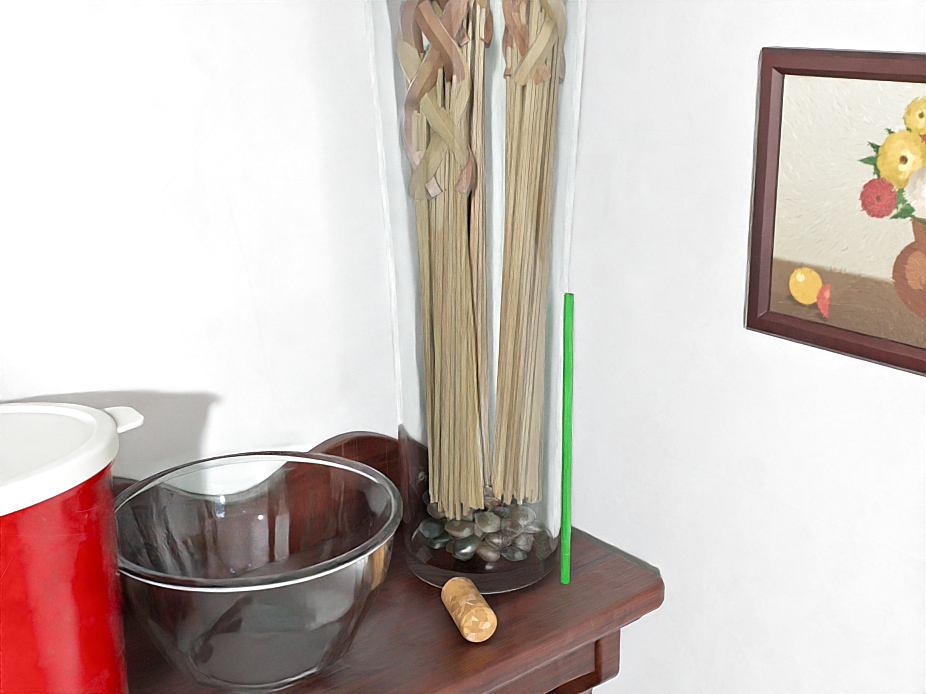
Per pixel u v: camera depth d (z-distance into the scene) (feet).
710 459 2.418
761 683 2.434
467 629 2.205
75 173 2.119
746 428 2.326
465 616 2.201
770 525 2.329
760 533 2.353
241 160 2.325
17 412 1.814
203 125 2.256
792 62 2.019
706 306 2.343
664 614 2.621
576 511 2.788
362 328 2.608
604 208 2.511
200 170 2.274
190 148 2.250
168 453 2.370
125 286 2.230
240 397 2.448
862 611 2.196
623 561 2.525
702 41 2.218
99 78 2.108
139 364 2.285
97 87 2.109
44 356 2.160
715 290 2.317
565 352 2.284
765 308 2.185
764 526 2.341
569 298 2.249
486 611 2.207
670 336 2.436
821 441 2.191
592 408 2.670
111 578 1.752
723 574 2.455
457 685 2.109
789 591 2.325
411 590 2.420
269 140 2.354
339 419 2.625
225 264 2.355
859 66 1.921
